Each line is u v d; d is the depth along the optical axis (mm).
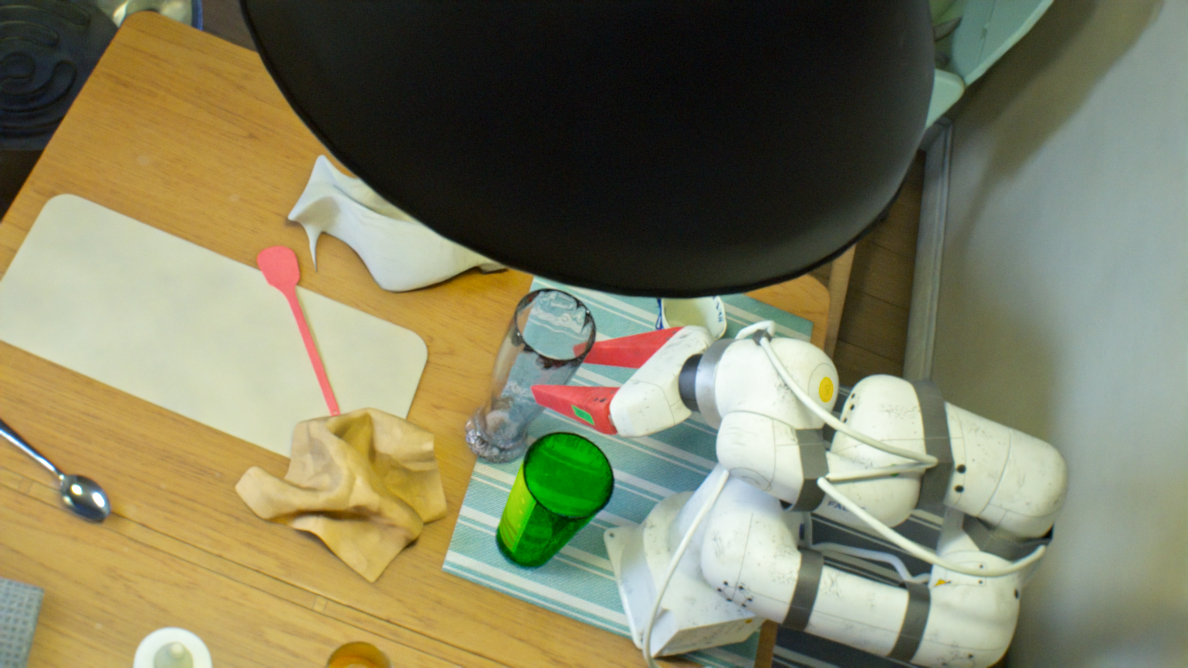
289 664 1382
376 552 1472
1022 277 2461
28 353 1485
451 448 1570
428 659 1427
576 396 1376
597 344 1465
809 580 1253
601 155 665
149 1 2635
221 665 1362
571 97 657
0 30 2601
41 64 2585
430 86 666
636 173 669
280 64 708
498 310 1690
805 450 1224
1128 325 2026
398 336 1629
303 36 692
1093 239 2243
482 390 1623
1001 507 1241
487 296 1696
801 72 680
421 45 666
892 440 1233
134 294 1560
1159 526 1744
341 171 1737
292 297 1612
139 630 1357
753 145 681
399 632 1434
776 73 673
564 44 652
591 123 661
